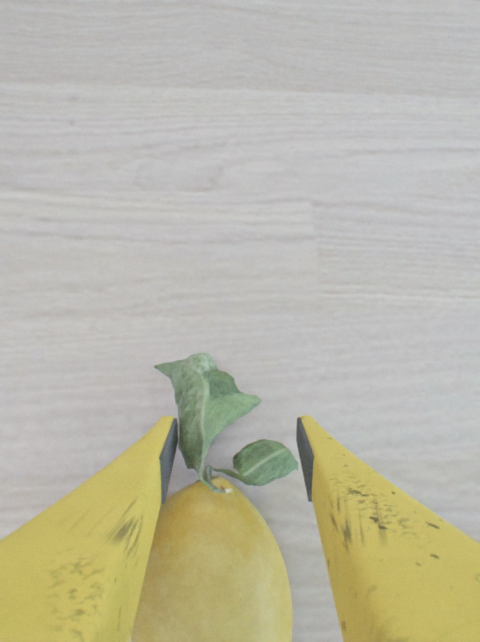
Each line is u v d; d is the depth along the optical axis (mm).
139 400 171
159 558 120
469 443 177
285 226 201
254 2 244
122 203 198
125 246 191
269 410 175
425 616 70
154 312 183
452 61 243
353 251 200
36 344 175
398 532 90
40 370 172
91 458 163
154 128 212
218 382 156
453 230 208
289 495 165
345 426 175
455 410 181
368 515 96
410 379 184
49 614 69
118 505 99
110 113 212
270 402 176
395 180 214
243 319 185
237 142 213
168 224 196
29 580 76
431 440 176
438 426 178
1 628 67
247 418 173
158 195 201
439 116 229
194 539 121
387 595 74
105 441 166
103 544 86
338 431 174
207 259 193
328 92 228
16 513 156
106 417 168
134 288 186
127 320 181
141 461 119
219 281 190
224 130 215
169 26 233
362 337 188
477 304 197
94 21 230
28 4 229
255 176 208
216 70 226
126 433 167
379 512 97
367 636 73
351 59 237
